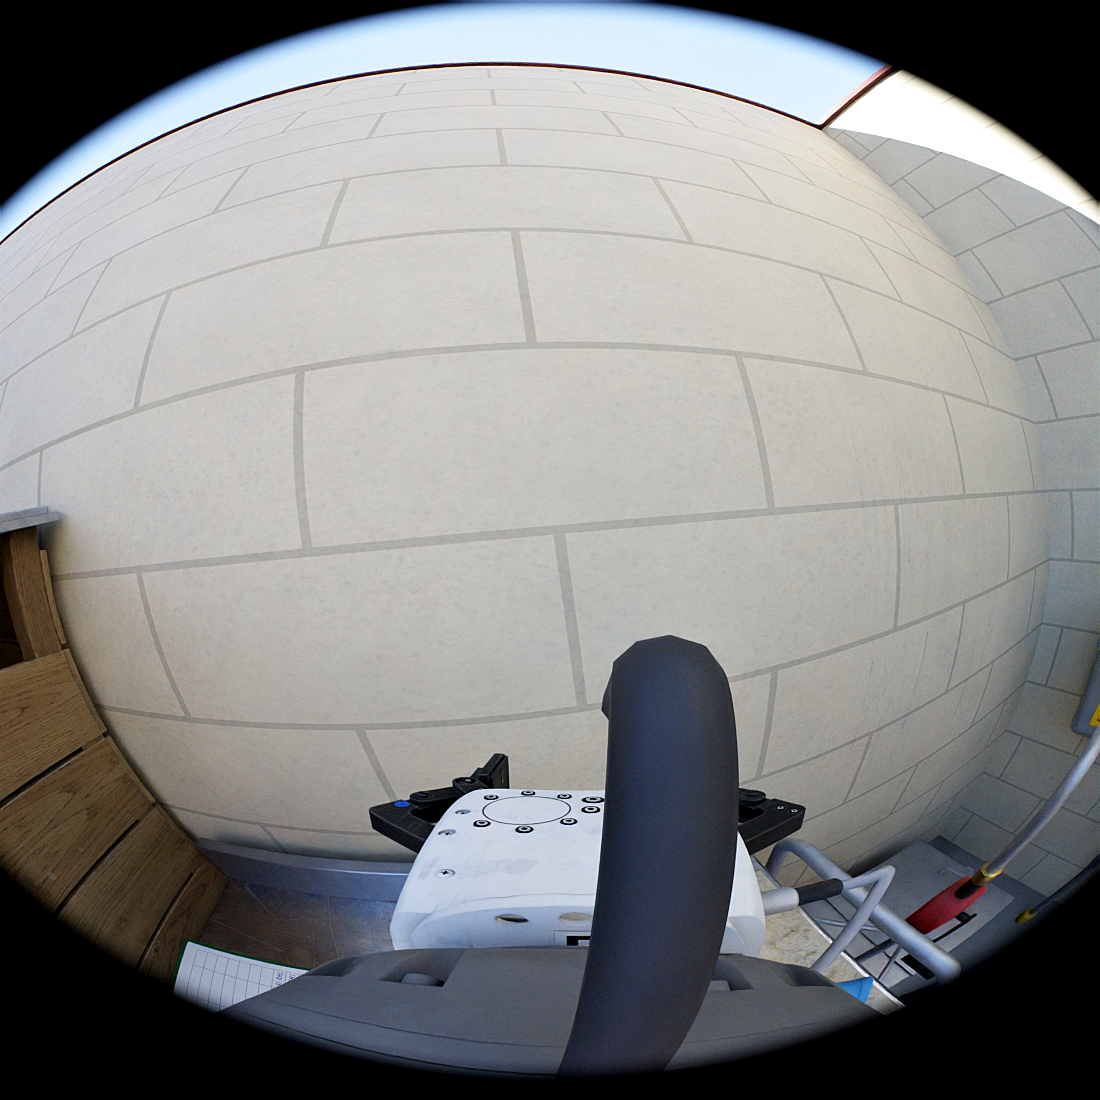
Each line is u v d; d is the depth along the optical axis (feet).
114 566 0.892
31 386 0.716
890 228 1.348
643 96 1.038
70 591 0.848
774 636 1.226
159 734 0.921
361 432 1.013
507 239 1.030
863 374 1.256
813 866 0.798
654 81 1.030
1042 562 1.649
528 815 0.352
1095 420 1.023
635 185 1.081
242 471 0.964
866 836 1.528
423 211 0.974
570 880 0.208
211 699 0.965
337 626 1.028
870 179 1.374
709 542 1.170
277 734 1.004
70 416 0.805
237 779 0.976
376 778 1.056
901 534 1.308
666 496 1.144
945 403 1.358
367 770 1.051
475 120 0.929
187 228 0.789
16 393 0.687
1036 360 1.359
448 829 0.315
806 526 1.224
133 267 0.763
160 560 0.928
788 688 1.254
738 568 1.190
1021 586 1.577
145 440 0.894
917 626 1.361
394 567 1.045
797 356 1.201
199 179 0.708
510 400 1.068
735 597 1.194
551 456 1.091
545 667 1.117
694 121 1.107
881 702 1.358
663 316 1.120
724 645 1.198
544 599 1.107
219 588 0.967
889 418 1.282
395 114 0.842
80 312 0.730
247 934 0.427
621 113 1.034
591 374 1.096
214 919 0.440
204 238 0.825
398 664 1.057
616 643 1.144
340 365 0.990
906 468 1.303
